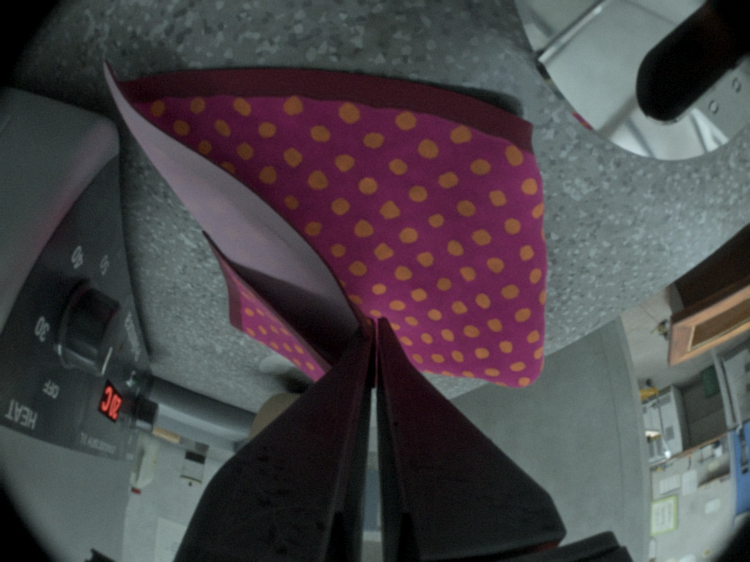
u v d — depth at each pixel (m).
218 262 0.130
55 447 0.064
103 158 0.066
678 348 1.299
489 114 0.074
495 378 0.129
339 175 0.095
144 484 0.938
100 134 0.062
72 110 0.057
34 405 0.051
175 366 0.257
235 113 0.080
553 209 0.102
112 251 0.096
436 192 0.097
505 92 0.073
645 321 1.768
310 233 0.105
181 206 0.111
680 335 1.193
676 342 1.248
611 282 0.127
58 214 0.053
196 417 0.300
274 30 0.063
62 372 0.071
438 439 0.053
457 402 1.933
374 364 0.093
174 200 0.109
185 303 0.167
